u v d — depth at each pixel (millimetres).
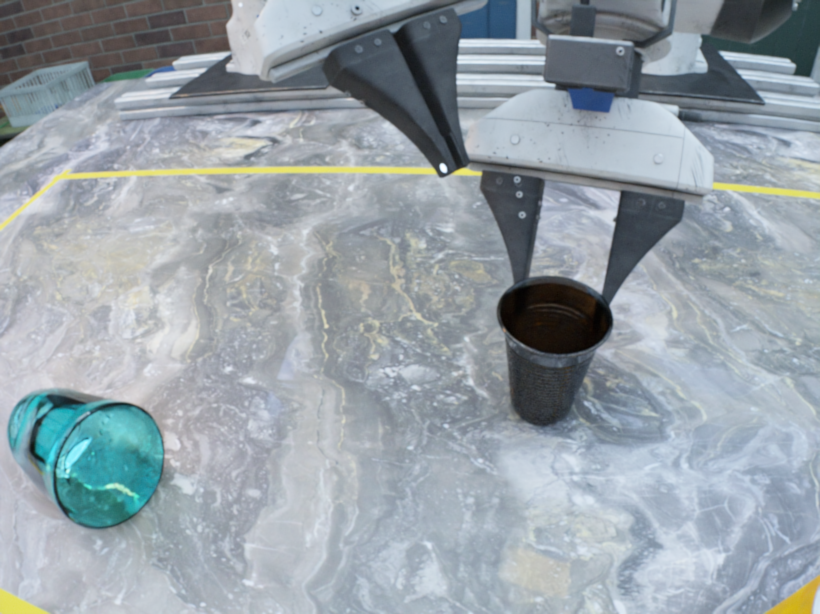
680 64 709
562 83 240
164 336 446
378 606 269
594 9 235
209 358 422
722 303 420
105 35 2303
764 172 580
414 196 584
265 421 370
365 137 715
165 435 366
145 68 2404
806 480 292
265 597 275
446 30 293
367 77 277
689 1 329
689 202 298
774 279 436
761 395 346
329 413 372
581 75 234
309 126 764
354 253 513
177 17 2200
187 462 347
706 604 248
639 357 386
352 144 701
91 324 466
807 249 464
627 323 413
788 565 255
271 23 252
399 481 327
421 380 388
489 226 529
